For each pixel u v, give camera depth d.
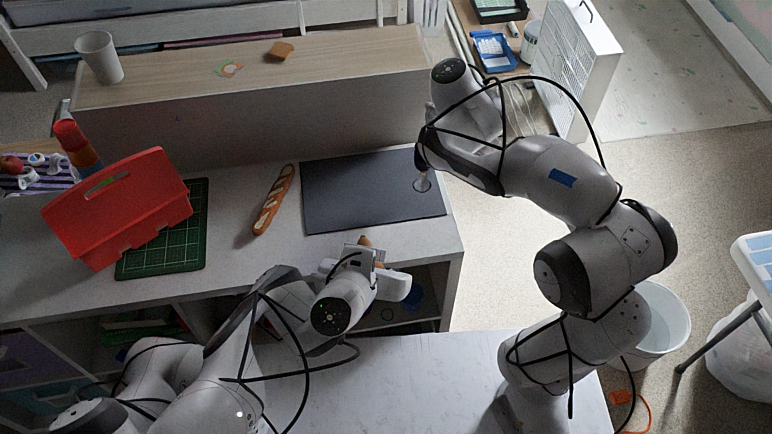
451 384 1.378
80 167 1.653
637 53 3.015
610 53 2.171
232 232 1.413
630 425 1.878
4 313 1.284
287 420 1.329
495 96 1.051
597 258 0.761
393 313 1.692
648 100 2.800
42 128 2.707
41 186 1.876
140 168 1.227
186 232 1.410
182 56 1.461
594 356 0.873
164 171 1.279
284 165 1.543
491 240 2.315
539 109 2.768
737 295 2.162
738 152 2.595
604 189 0.774
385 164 1.538
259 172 1.529
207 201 1.467
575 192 0.775
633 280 0.782
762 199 2.434
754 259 1.394
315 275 1.124
